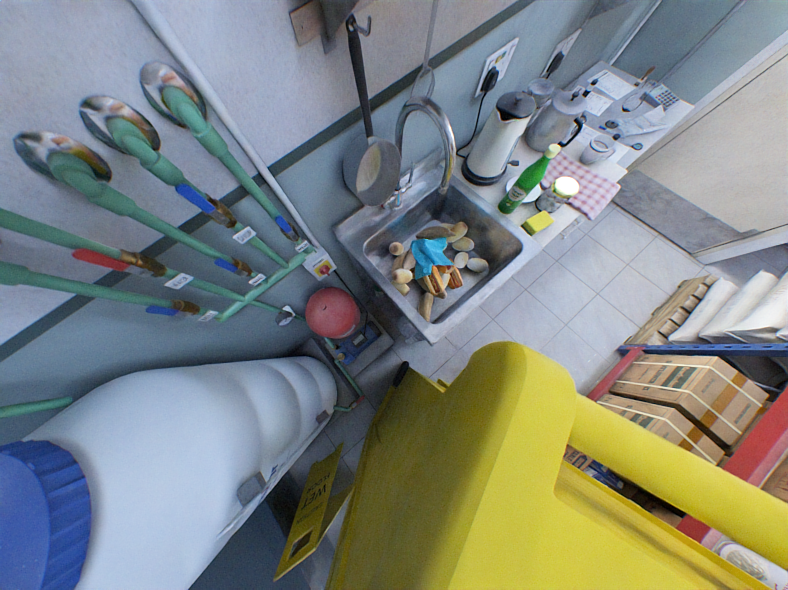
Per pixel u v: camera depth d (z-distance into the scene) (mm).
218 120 309
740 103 1033
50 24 188
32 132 219
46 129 225
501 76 649
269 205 411
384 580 238
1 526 278
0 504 286
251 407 581
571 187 633
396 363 1456
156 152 265
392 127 530
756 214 1198
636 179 1480
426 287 795
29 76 199
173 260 422
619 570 166
